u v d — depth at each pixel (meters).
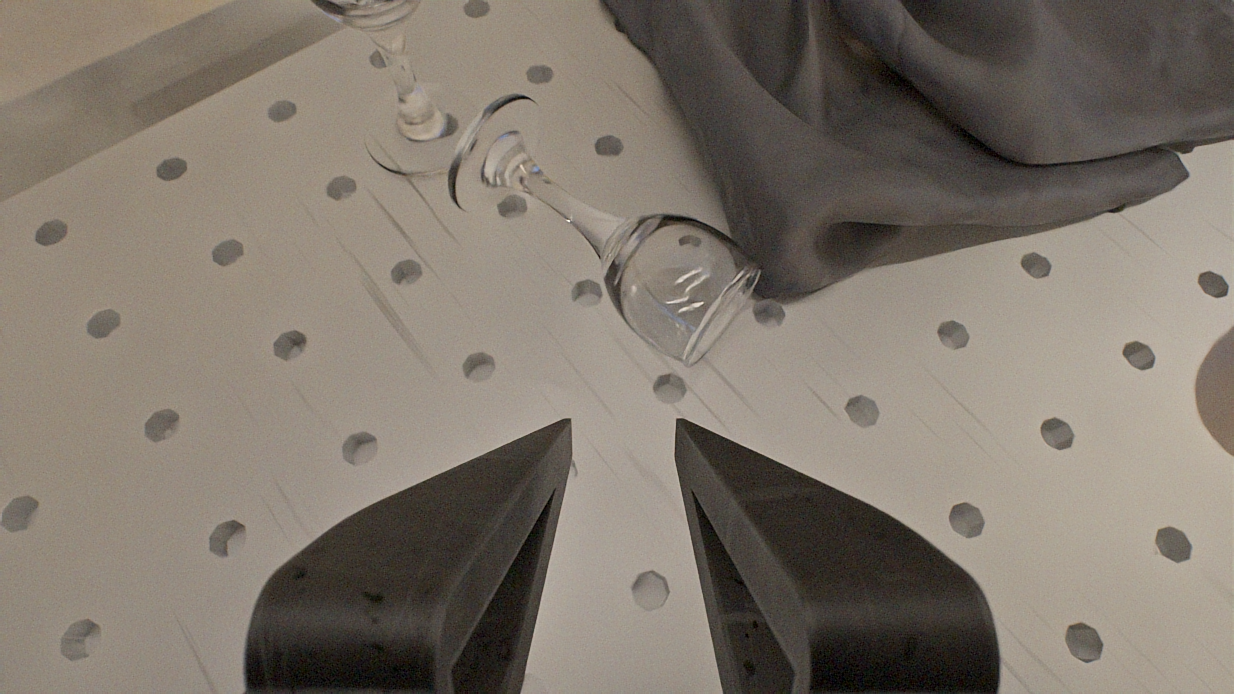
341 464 0.244
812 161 0.245
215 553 0.233
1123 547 0.240
